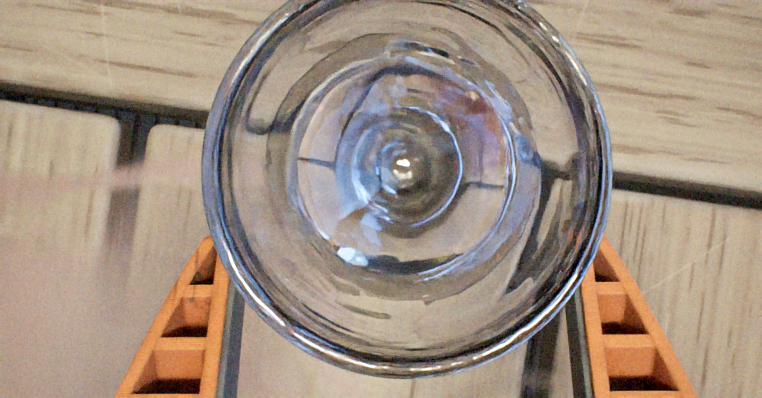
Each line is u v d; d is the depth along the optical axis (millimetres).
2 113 308
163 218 308
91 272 307
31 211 308
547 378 316
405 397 310
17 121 308
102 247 310
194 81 308
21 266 308
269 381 308
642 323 231
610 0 311
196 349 228
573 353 237
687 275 312
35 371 306
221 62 308
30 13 307
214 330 230
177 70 308
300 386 309
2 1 307
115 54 308
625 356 228
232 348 233
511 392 311
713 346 312
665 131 311
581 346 228
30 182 306
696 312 312
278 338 309
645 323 230
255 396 307
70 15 307
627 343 227
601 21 311
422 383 310
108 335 307
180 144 309
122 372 307
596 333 229
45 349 306
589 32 311
